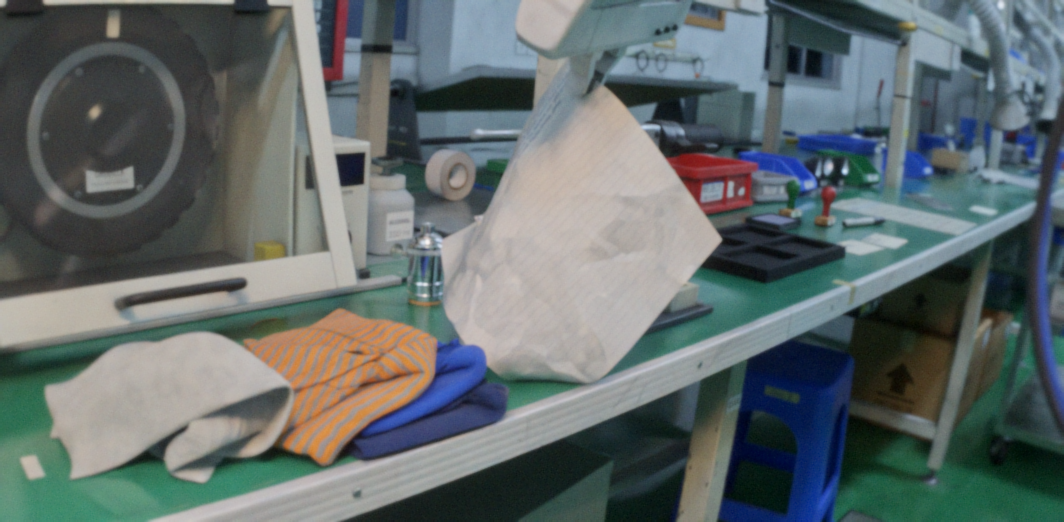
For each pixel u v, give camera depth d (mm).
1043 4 4741
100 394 459
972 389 2564
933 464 2108
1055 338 3533
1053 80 3564
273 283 693
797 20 2347
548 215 653
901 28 1950
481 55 4291
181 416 453
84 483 431
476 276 666
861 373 2536
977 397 2723
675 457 1943
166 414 454
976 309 1990
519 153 689
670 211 681
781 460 1981
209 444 454
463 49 4195
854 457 2291
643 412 2566
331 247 740
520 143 698
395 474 523
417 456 534
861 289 1062
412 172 1674
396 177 1019
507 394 602
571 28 546
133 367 463
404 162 1805
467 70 1694
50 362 593
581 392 650
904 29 1943
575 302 650
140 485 442
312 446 491
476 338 645
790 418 1646
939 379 2348
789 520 1657
